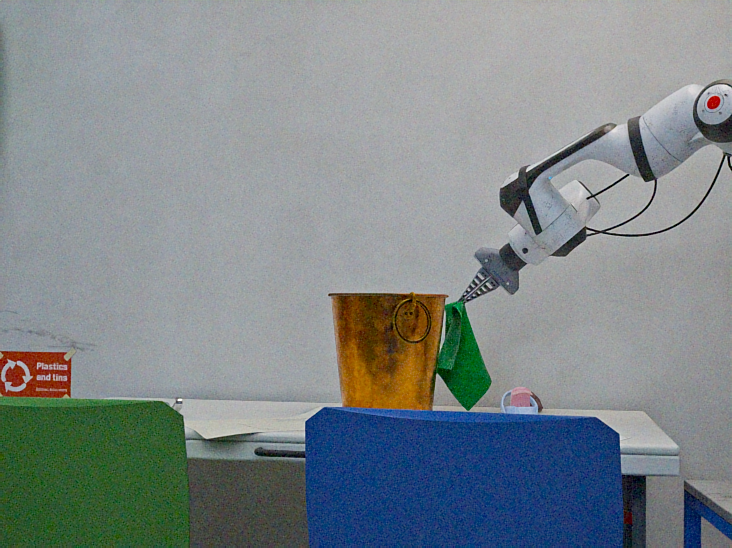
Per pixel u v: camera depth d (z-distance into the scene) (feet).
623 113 7.506
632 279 7.444
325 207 7.867
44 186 8.283
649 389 7.389
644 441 5.456
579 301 7.503
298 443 5.659
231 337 7.953
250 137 7.996
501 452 4.105
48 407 4.543
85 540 4.619
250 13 8.040
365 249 7.798
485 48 7.704
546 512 4.089
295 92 7.948
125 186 8.160
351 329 6.473
